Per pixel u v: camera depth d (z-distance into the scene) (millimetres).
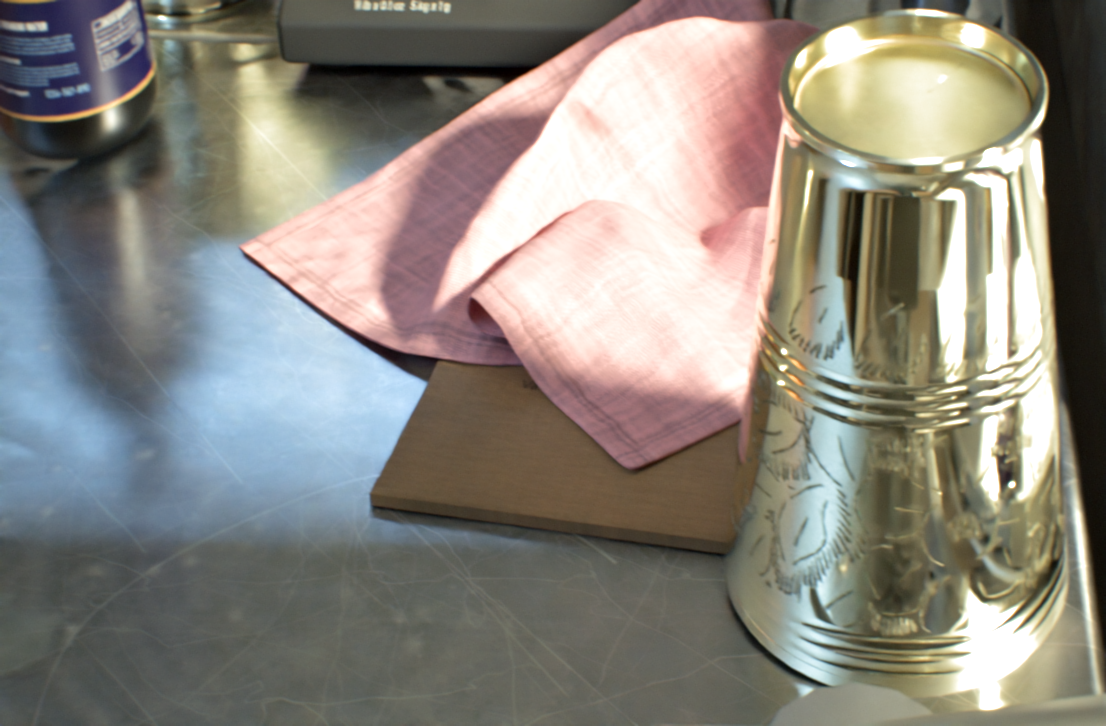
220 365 690
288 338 698
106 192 780
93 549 623
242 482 642
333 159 785
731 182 735
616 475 623
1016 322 513
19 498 644
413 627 586
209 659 583
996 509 531
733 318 676
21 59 775
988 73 522
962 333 506
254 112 818
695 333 656
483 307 661
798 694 555
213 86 836
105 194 779
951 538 530
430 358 683
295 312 710
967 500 527
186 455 654
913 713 359
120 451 658
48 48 771
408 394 669
